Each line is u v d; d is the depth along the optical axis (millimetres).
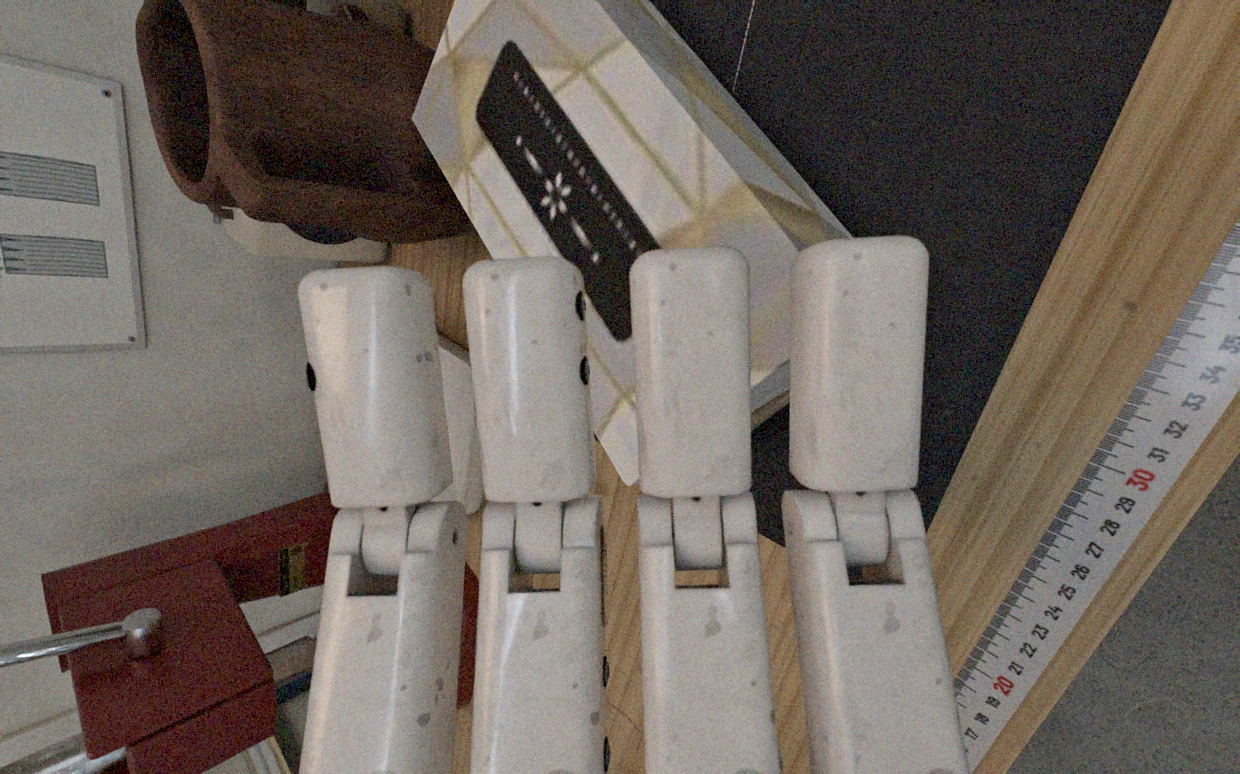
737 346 59
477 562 477
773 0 237
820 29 226
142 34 287
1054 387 193
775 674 288
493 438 62
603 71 192
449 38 248
